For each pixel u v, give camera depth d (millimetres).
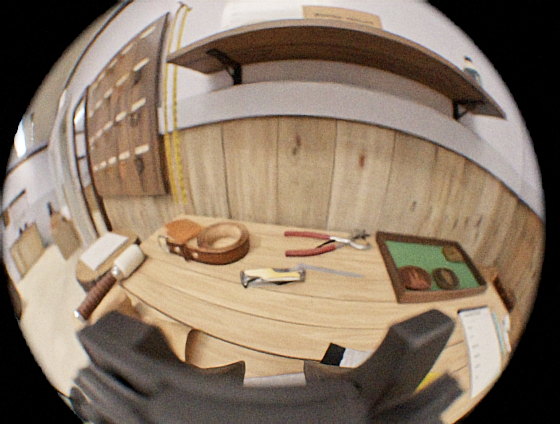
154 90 322
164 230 453
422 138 274
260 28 137
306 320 226
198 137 419
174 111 342
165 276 295
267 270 305
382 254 337
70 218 1404
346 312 232
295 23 123
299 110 318
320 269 312
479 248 318
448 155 259
